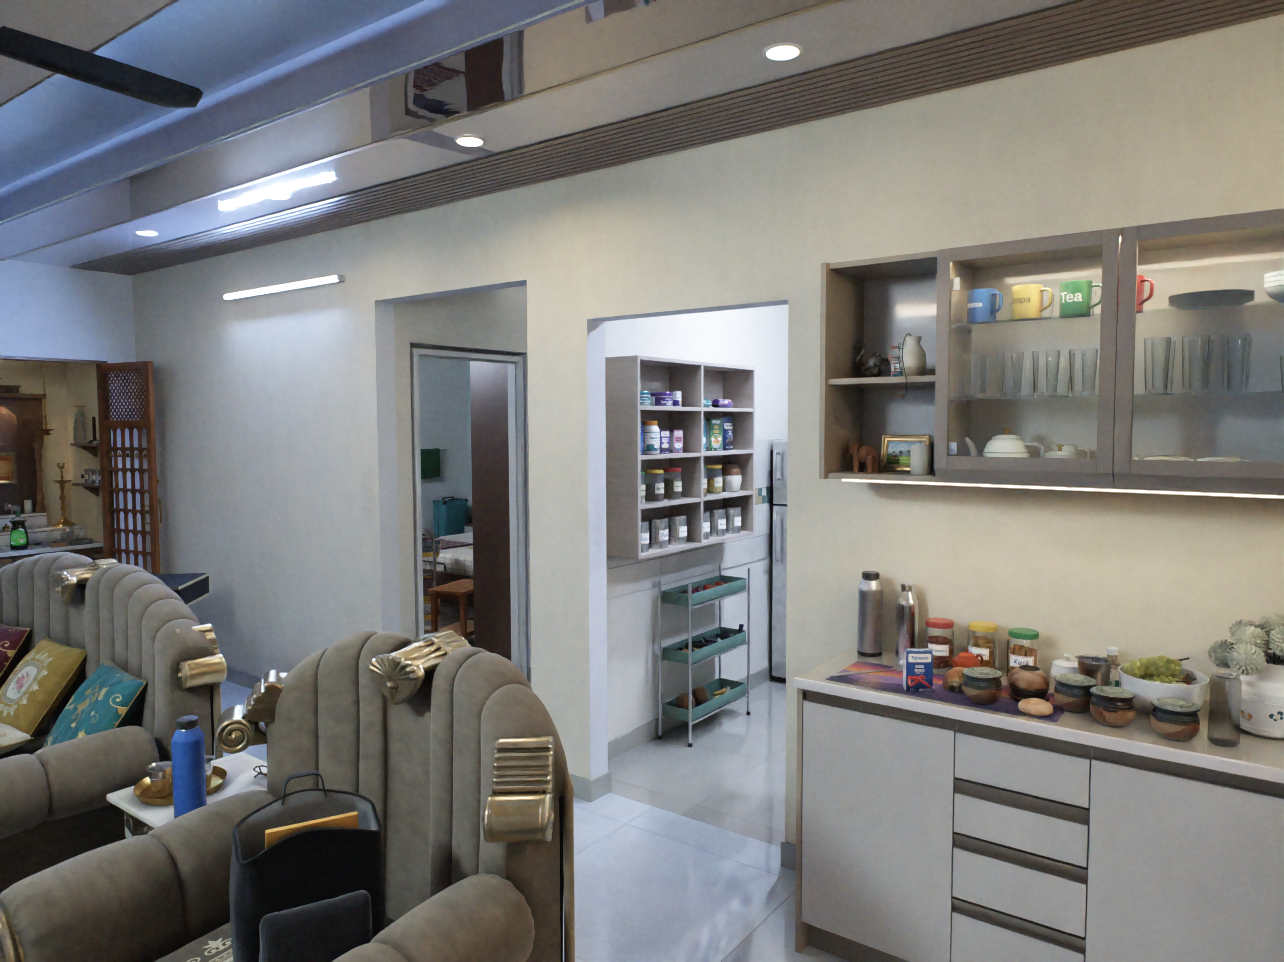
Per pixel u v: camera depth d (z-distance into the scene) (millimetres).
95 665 3307
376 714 2235
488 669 2048
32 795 2473
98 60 1970
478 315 5106
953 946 2420
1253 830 1992
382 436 4593
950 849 2411
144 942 1932
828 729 2613
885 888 2531
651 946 2749
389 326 4605
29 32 2502
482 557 6063
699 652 4496
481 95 2772
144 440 6144
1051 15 2249
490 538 6006
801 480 3124
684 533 4411
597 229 3621
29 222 4492
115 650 3179
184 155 3382
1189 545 2427
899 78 2649
